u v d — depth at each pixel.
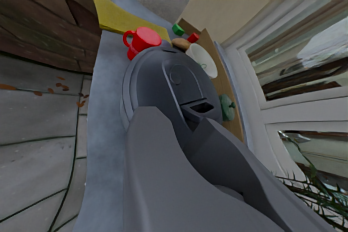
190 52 0.324
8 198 0.565
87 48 0.652
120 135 0.228
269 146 0.421
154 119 0.063
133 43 0.246
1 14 0.526
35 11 0.491
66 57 0.700
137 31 0.224
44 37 0.581
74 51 0.656
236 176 0.053
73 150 0.697
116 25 0.286
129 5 0.364
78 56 0.697
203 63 0.449
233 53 0.589
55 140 0.659
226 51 0.631
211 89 0.261
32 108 0.652
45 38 0.585
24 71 0.691
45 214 0.594
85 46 0.635
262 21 0.466
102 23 0.258
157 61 0.175
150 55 0.172
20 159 0.591
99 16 0.259
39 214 0.588
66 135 0.697
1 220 0.558
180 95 0.176
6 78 0.654
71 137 0.712
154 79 0.159
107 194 0.173
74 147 0.706
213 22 0.633
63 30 0.542
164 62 0.181
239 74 0.566
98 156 0.186
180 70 0.200
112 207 0.172
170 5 2.643
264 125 0.448
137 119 0.058
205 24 0.694
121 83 0.263
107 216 0.166
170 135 0.052
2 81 0.645
